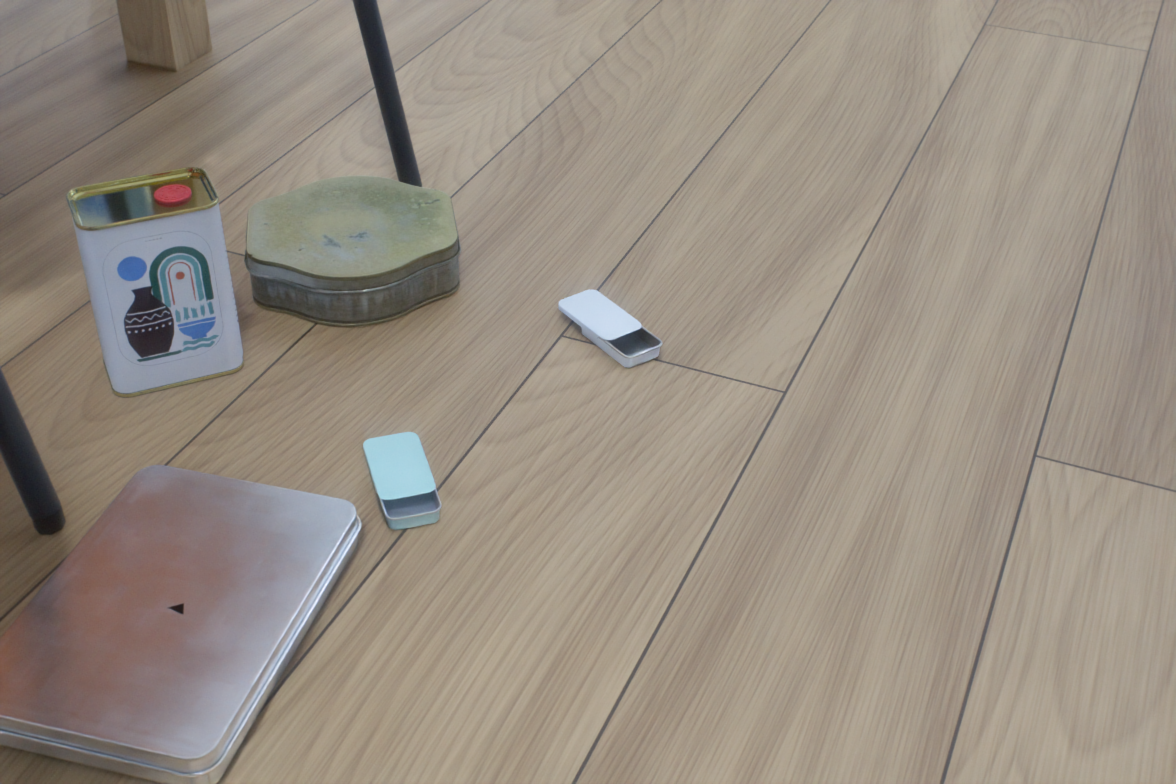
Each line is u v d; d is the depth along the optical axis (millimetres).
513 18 1446
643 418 910
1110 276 1060
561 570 796
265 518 789
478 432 896
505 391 931
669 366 957
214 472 860
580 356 965
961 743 702
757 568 800
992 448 891
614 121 1258
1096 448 893
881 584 791
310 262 979
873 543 818
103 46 1372
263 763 685
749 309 1015
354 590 781
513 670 736
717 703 720
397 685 726
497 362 958
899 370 958
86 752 668
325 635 753
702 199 1145
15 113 1251
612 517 833
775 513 838
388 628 758
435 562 800
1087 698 727
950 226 1117
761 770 686
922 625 766
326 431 894
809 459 879
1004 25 1452
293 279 979
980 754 696
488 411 913
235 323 928
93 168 1171
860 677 736
